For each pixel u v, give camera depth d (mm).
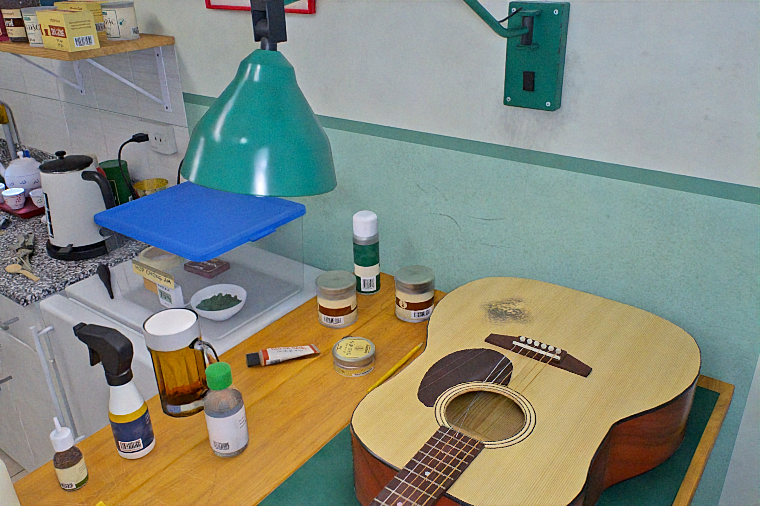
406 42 1165
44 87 1998
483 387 859
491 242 1214
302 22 1293
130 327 1308
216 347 1205
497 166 1147
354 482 841
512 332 975
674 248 1011
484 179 1173
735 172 919
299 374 1089
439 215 1264
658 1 898
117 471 901
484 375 881
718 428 949
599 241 1082
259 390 1054
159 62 1604
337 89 1302
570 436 771
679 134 945
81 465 861
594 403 824
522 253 1182
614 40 951
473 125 1145
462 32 1092
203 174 632
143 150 1798
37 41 1440
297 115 646
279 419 989
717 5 858
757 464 1060
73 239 1541
